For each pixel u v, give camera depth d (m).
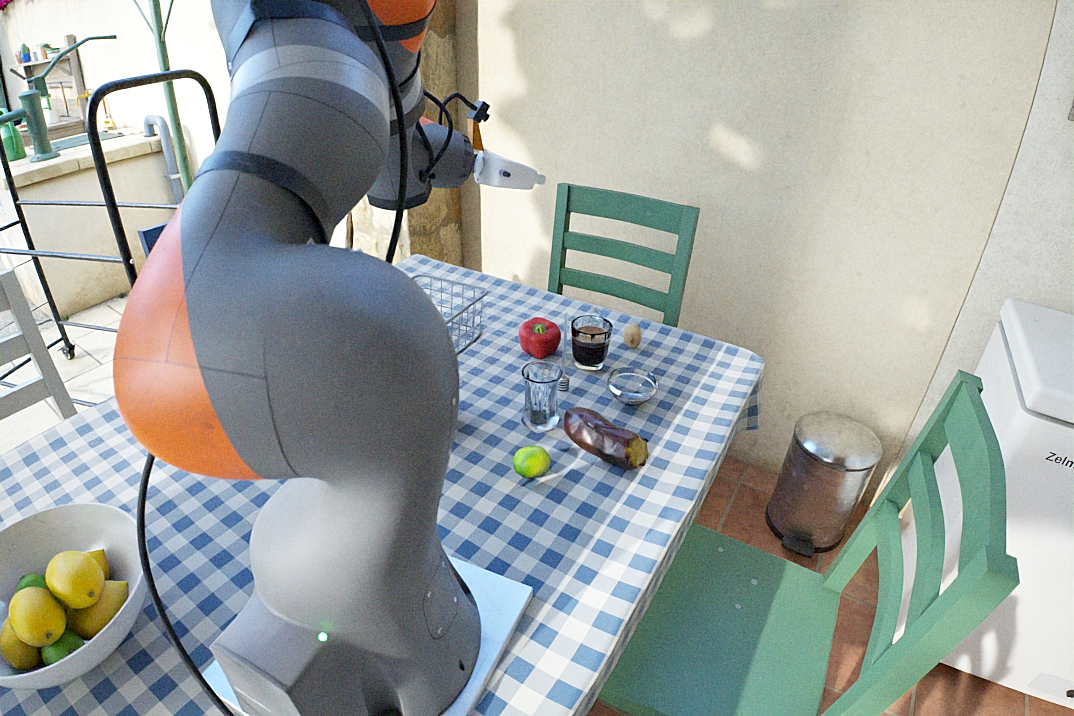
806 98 1.399
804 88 1.391
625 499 0.807
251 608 0.452
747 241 1.652
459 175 0.937
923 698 1.215
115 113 3.457
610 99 1.685
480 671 0.561
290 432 0.335
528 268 2.137
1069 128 1.098
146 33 2.872
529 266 2.131
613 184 1.805
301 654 0.420
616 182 1.796
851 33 1.275
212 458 0.339
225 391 0.320
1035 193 1.197
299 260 0.355
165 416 0.326
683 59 1.521
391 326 0.353
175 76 1.487
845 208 1.464
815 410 1.760
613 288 1.613
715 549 1.089
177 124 2.327
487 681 0.564
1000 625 1.125
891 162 1.354
